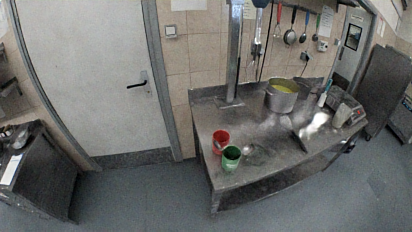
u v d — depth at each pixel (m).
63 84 0.763
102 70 0.809
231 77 0.873
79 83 0.805
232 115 0.908
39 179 0.666
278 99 0.860
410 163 0.829
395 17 0.803
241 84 1.078
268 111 0.930
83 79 0.799
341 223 0.803
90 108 0.947
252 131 0.795
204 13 0.749
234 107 0.972
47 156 0.849
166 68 0.920
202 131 0.808
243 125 0.835
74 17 0.545
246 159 0.654
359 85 1.670
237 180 0.573
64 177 1.008
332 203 1.016
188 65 0.943
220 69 1.015
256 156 0.663
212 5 0.725
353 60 1.502
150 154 1.431
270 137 0.752
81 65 0.739
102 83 0.862
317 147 0.666
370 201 0.823
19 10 0.299
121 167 1.480
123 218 1.063
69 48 0.644
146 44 0.793
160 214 1.136
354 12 1.148
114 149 1.277
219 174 0.600
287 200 1.171
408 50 0.921
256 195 1.089
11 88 0.495
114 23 0.659
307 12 0.758
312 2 0.763
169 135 1.306
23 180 0.484
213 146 0.668
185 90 1.059
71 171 1.149
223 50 0.927
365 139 1.592
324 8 0.797
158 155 1.468
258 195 1.087
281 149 0.683
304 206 1.082
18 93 0.612
